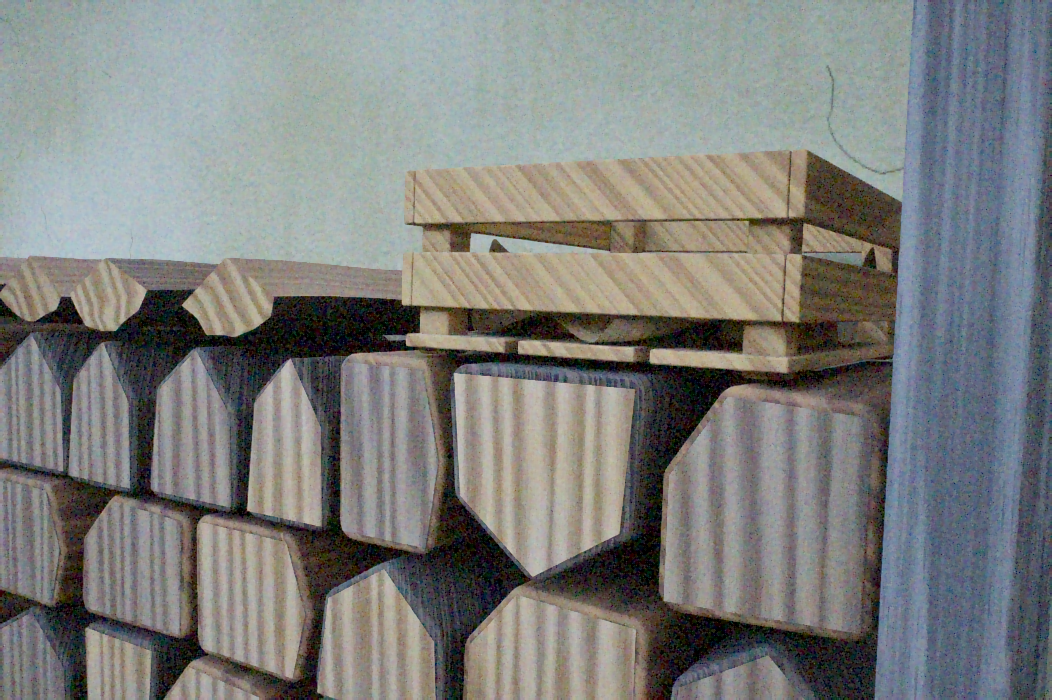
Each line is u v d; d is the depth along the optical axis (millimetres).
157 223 1220
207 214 1169
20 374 769
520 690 518
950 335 365
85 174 1299
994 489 359
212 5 1153
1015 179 352
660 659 494
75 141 1309
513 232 655
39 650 752
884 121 744
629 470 470
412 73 992
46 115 1344
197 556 658
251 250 1129
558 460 491
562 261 508
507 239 935
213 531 647
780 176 444
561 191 507
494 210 530
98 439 706
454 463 529
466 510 574
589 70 881
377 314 722
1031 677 638
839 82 761
